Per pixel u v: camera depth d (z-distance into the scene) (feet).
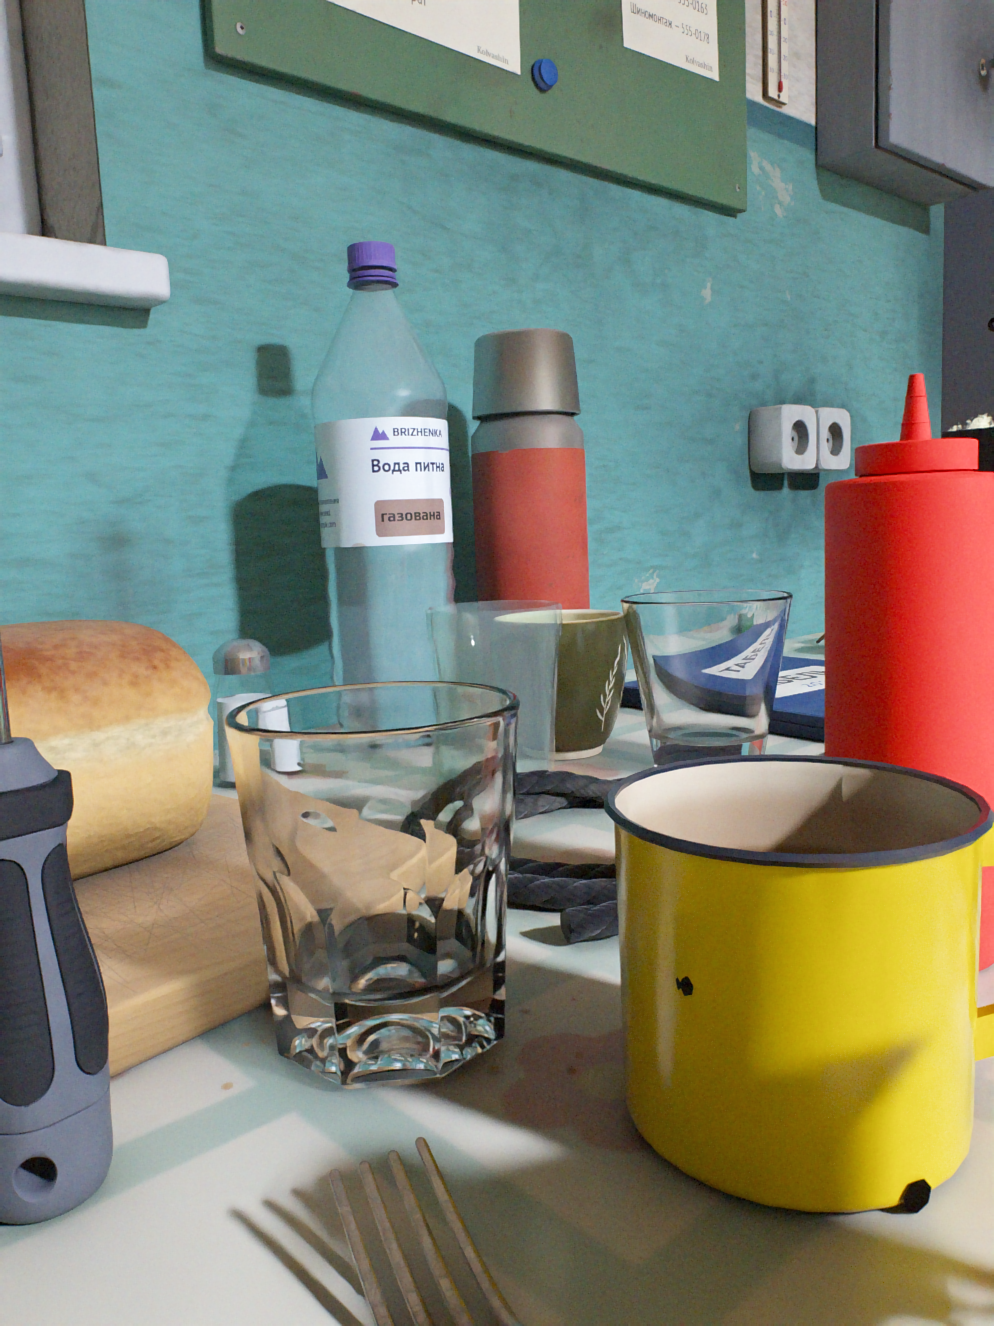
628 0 3.079
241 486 2.390
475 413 2.471
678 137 3.285
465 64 2.685
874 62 3.699
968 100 4.075
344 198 2.523
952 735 1.014
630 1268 0.666
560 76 2.918
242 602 2.412
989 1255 0.663
